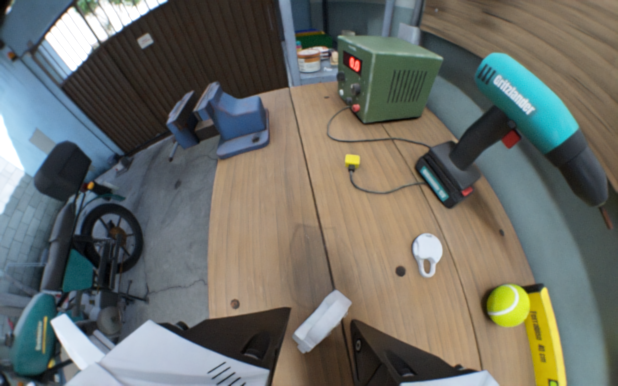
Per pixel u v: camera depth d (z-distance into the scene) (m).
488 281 0.207
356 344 0.080
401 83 0.273
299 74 0.527
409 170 0.306
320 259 0.248
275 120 0.397
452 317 0.195
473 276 0.215
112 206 0.922
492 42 0.138
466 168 0.218
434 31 0.234
